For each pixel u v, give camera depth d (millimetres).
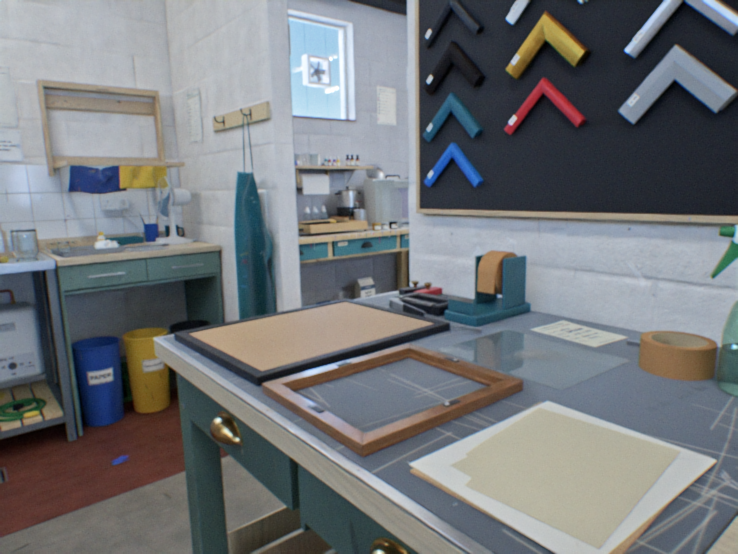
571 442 582
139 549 1757
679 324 984
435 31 1306
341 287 4235
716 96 855
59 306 2534
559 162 1109
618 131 1005
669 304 993
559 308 1177
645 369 810
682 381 766
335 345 936
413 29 1414
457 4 1237
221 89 2664
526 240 1224
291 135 2372
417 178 1441
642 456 549
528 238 1219
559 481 507
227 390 784
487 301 1224
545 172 1137
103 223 3053
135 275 2647
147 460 2340
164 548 1758
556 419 640
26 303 2759
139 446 2472
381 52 4195
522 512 461
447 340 997
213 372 852
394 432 596
